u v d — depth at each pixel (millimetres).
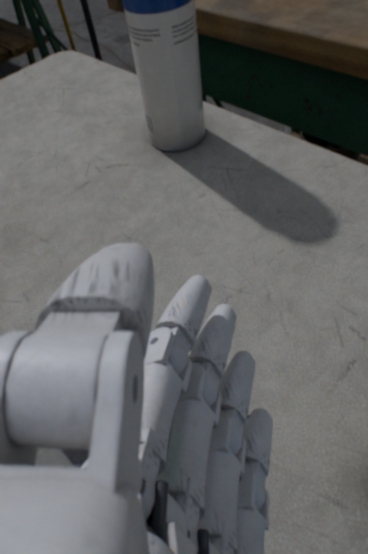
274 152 444
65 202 434
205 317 321
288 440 256
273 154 442
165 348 118
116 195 431
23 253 393
